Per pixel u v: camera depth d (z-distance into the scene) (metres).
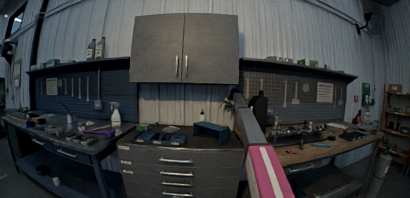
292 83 1.358
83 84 1.394
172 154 0.878
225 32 1.053
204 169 0.888
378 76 1.389
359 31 1.297
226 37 1.057
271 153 0.458
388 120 1.286
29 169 0.837
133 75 1.079
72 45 1.333
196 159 0.881
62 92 1.355
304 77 1.352
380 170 0.638
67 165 1.284
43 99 1.361
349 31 1.329
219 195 0.910
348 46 1.359
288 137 0.988
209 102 1.404
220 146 0.915
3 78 1.292
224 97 1.418
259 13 1.341
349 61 1.380
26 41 1.296
